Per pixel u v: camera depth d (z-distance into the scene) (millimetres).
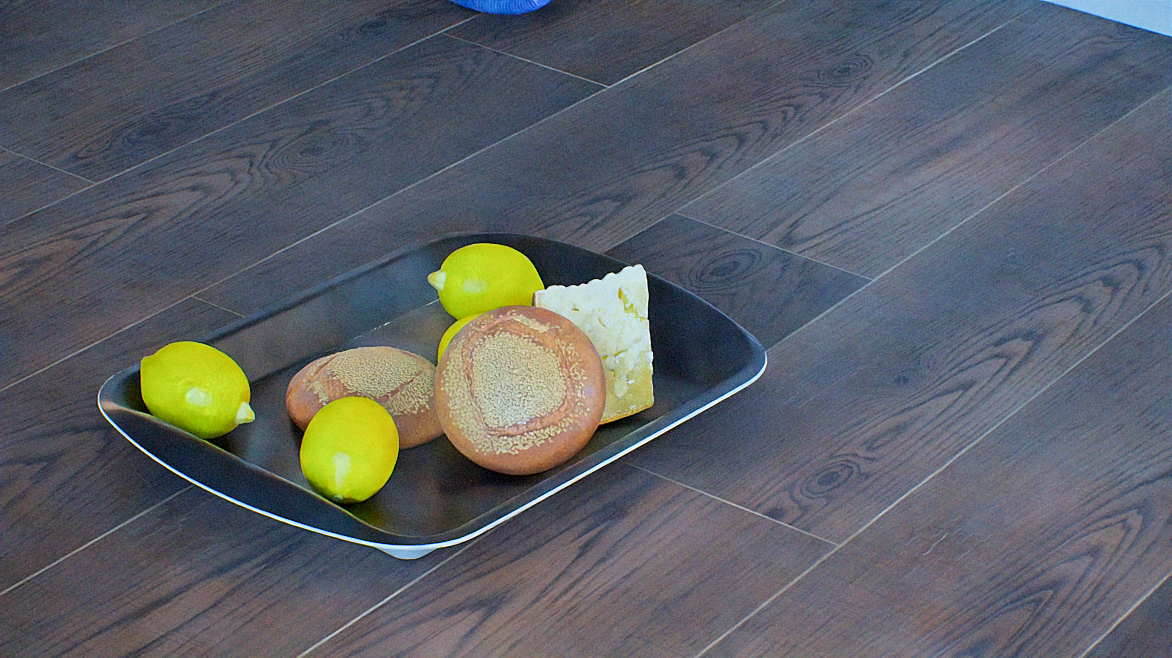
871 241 2483
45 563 1968
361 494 2029
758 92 2743
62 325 2258
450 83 2712
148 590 1948
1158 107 2777
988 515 2106
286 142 2576
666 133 2648
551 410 2076
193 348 2096
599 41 2825
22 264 2341
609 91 2722
